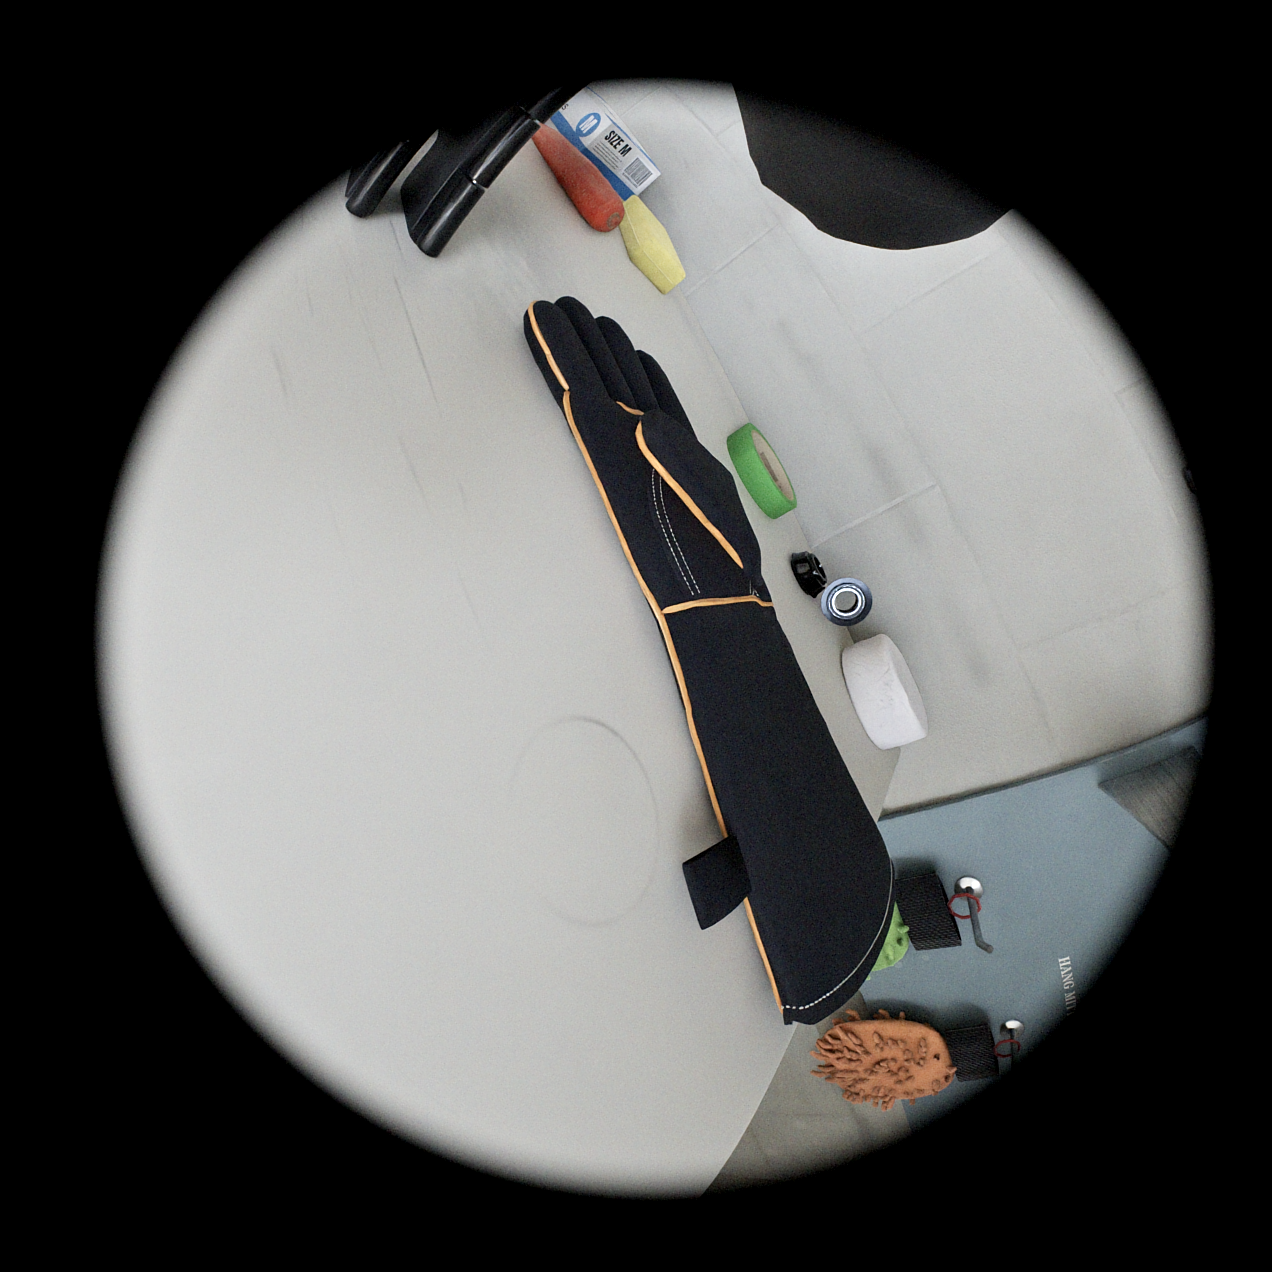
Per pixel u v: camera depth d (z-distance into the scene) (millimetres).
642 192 673
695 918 174
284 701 99
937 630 532
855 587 495
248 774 88
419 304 187
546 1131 100
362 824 102
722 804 196
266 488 112
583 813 153
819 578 471
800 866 199
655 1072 132
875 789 413
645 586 219
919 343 509
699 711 206
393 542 137
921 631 541
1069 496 450
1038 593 475
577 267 355
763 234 588
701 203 626
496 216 281
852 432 560
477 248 244
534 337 232
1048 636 473
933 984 539
